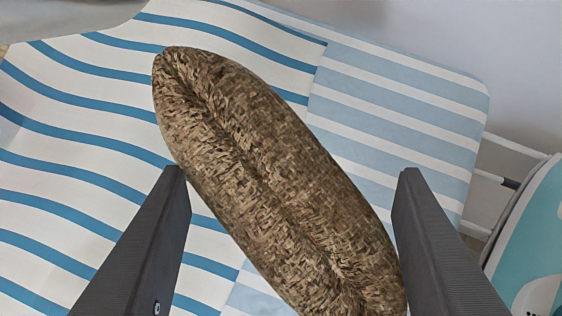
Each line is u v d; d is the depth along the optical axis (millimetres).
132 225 99
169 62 111
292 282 112
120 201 370
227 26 424
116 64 410
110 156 382
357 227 112
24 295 345
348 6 597
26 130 388
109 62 411
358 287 107
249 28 424
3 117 392
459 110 402
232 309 345
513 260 342
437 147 390
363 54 419
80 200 370
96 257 355
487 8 503
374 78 411
